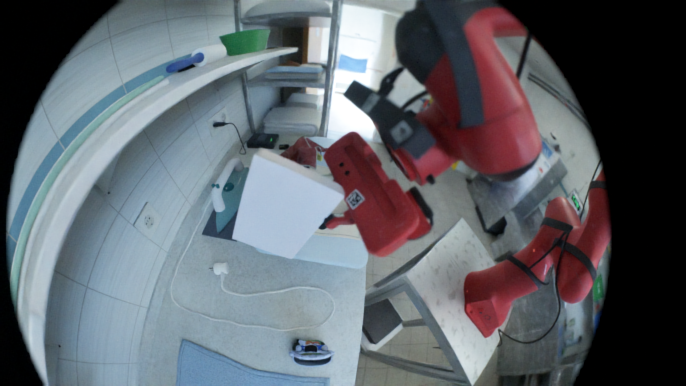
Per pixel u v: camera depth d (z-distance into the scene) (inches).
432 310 13.91
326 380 14.67
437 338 13.89
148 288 15.43
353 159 9.55
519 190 42.29
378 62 108.77
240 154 31.18
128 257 12.37
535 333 21.43
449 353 12.47
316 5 11.78
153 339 14.77
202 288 18.86
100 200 8.15
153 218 15.42
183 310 17.28
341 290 19.76
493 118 2.44
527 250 7.54
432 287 15.05
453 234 18.37
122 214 11.09
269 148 31.76
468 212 76.34
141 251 14.26
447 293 14.70
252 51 12.67
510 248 49.34
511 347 31.15
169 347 14.75
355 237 19.08
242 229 11.83
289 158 23.68
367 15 66.19
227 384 13.69
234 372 14.46
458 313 13.58
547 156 20.86
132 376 9.82
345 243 18.71
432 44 2.08
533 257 6.73
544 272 5.74
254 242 12.90
